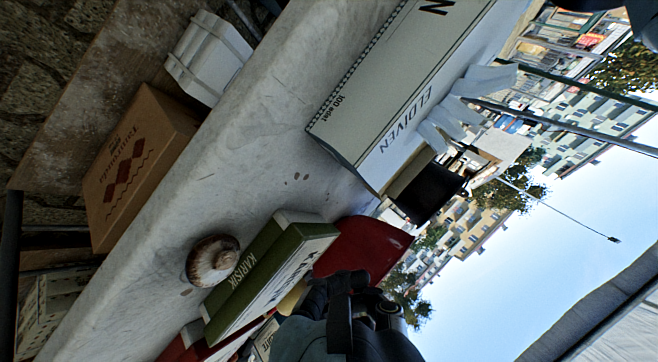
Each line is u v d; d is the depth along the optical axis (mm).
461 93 170
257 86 123
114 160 506
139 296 160
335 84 159
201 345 242
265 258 212
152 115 465
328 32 124
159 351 251
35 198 597
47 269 569
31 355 625
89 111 501
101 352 173
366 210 625
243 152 139
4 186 538
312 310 159
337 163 256
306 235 204
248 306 218
